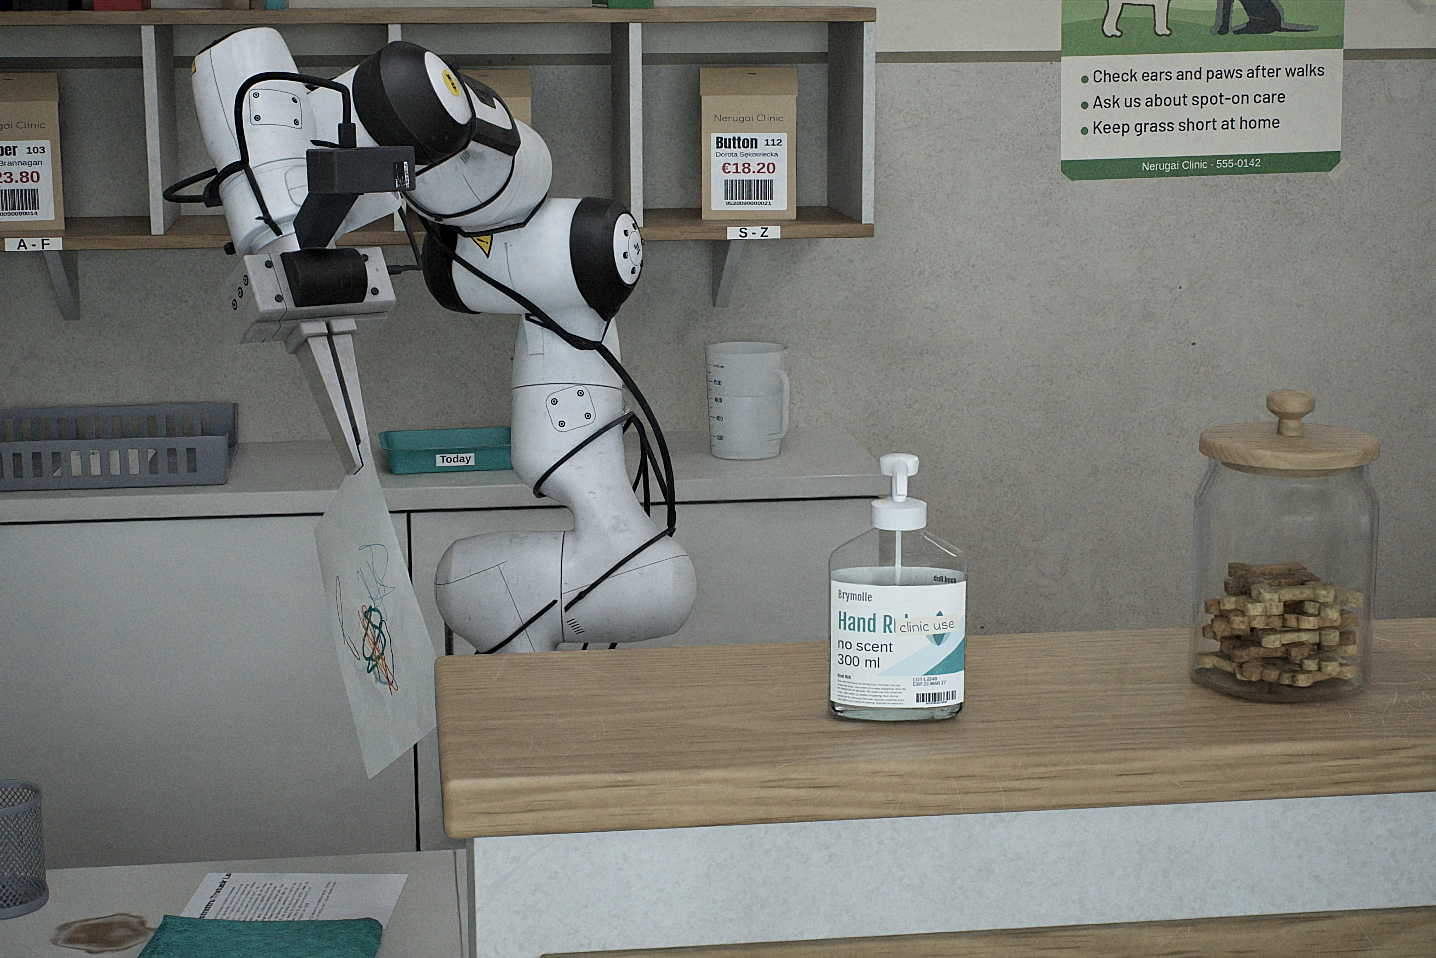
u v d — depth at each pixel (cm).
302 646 312.7
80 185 330.5
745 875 154.1
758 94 322.2
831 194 340.7
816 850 154.5
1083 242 350.9
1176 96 348.5
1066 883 157.2
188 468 319.7
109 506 304.8
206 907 206.1
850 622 146.0
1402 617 369.2
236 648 311.6
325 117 192.5
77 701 310.2
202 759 313.8
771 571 319.1
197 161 332.0
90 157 330.0
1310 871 159.4
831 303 347.7
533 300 230.9
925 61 342.6
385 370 341.1
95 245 306.1
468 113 196.7
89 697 310.3
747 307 346.2
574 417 235.0
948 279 349.3
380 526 180.5
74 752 311.4
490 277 228.4
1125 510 359.9
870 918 155.9
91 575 307.2
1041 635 167.1
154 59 303.0
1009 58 344.2
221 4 328.4
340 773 316.7
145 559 307.7
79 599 307.6
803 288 346.7
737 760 140.4
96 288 333.5
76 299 329.9
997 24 343.0
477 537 237.3
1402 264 358.1
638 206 314.8
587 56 336.2
